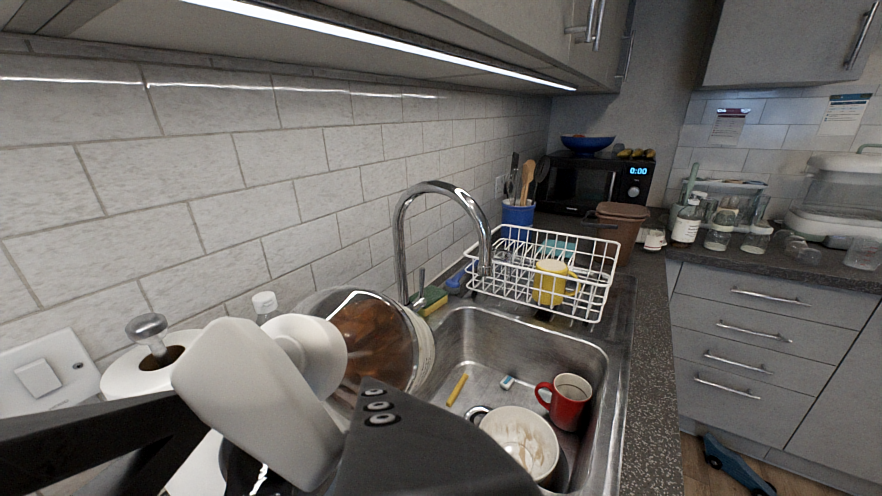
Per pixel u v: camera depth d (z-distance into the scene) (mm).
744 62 1051
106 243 333
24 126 272
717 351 1194
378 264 727
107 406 64
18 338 292
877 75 1104
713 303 1144
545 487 567
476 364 864
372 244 696
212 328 77
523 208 1100
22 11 211
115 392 286
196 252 407
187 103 368
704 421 1315
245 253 462
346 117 568
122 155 330
